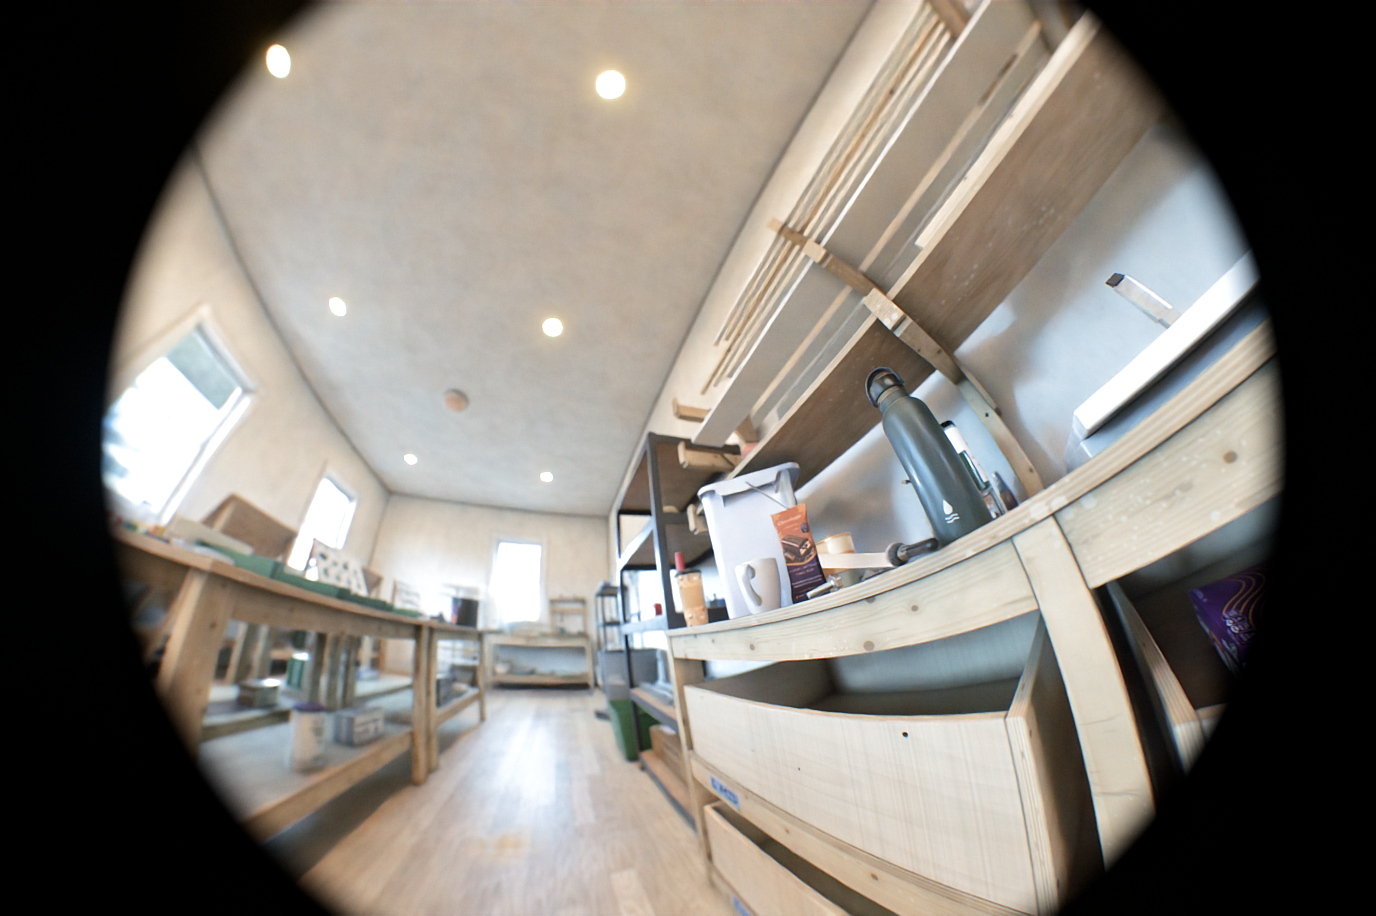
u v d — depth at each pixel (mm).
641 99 981
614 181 1399
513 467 3796
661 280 2091
